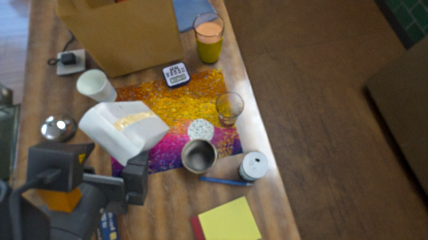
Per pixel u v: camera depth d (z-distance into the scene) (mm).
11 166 1333
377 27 2021
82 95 693
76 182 225
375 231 1407
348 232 1400
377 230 1409
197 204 587
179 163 623
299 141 1609
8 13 1967
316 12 2069
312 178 1516
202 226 561
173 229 564
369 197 1480
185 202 588
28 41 762
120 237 554
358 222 1423
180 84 694
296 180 1508
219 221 566
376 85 1584
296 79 1798
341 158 1571
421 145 1360
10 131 1468
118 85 709
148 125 428
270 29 1980
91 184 271
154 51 674
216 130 662
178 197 592
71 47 758
